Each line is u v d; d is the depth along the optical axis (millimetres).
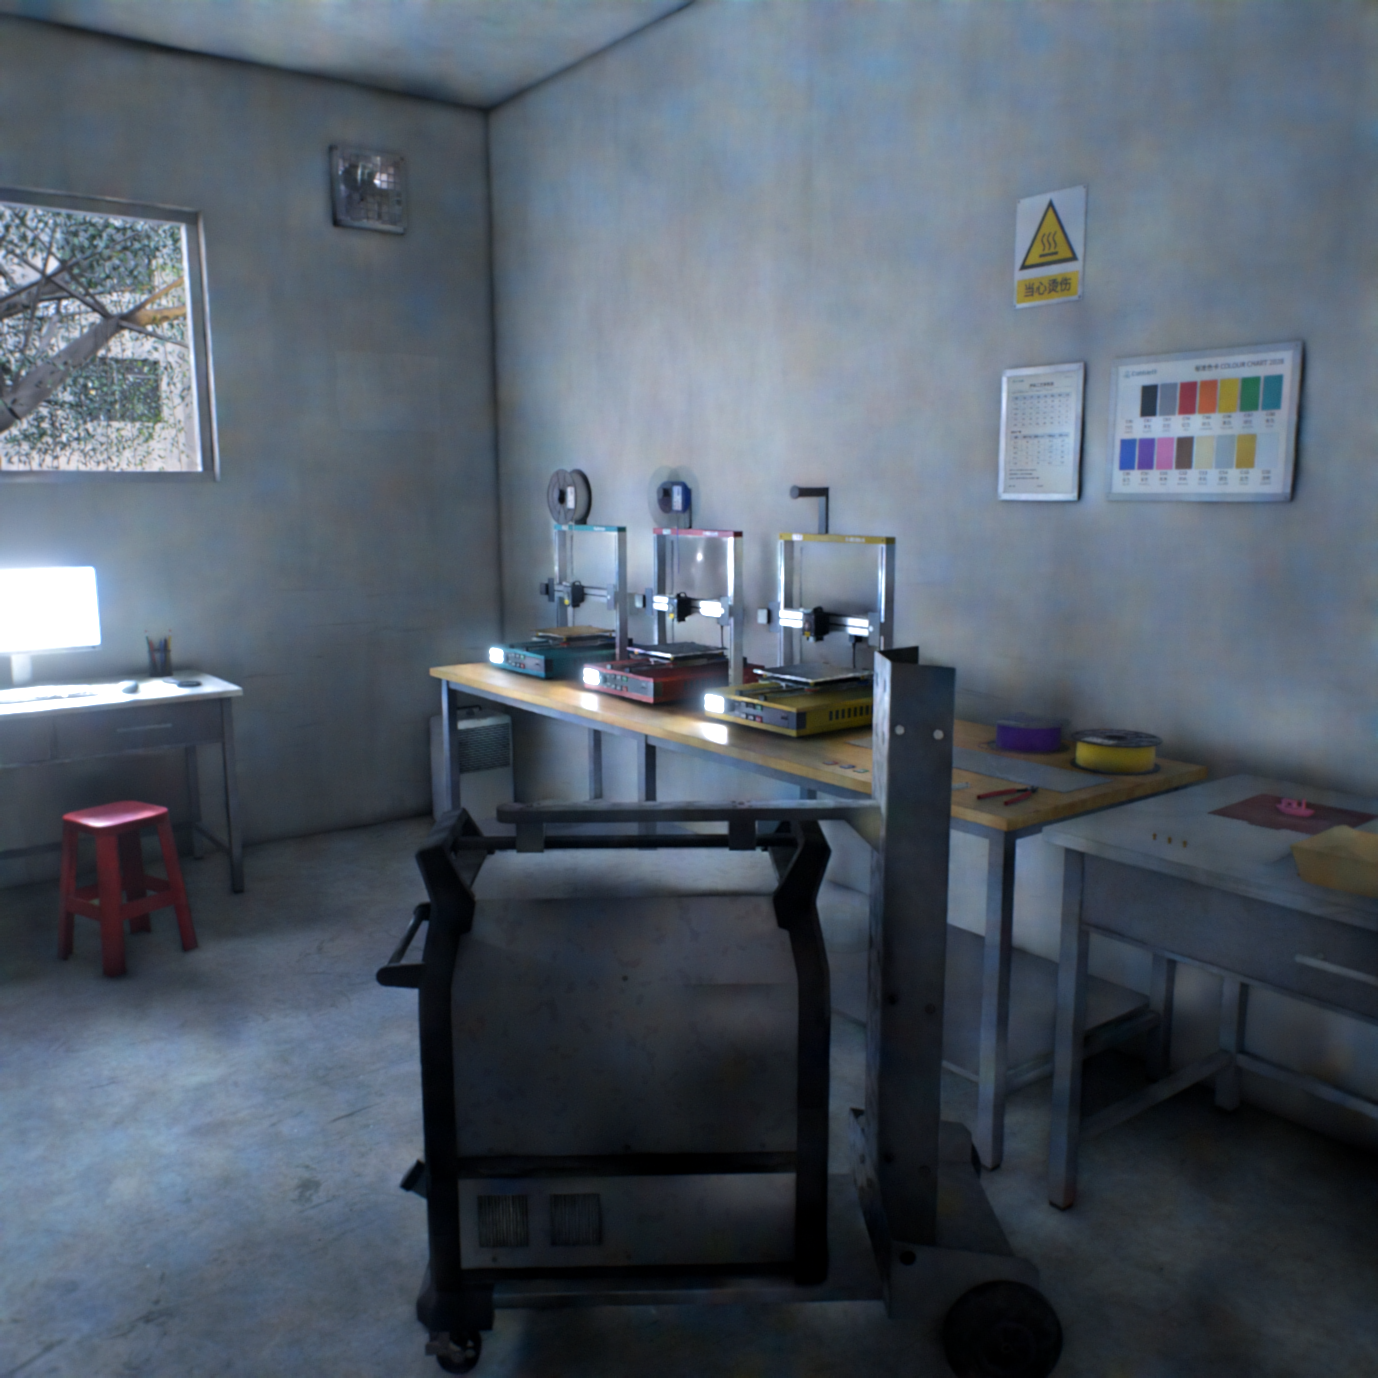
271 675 4883
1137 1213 2392
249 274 4630
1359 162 2415
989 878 2453
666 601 3927
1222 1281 2185
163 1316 2103
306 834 5058
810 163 3635
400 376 5044
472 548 5346
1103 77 2841
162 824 3714
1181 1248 2281
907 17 3284
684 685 3644
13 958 3727
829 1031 1908
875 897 2039
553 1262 1961
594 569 4823
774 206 3779
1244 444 2654
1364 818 2342
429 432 5154
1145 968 3002
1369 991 1875
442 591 5286
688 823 4491
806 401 3756
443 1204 1929
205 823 4801
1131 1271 2215
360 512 5017
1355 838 1986
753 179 3843
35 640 4183
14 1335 2055
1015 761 2839
